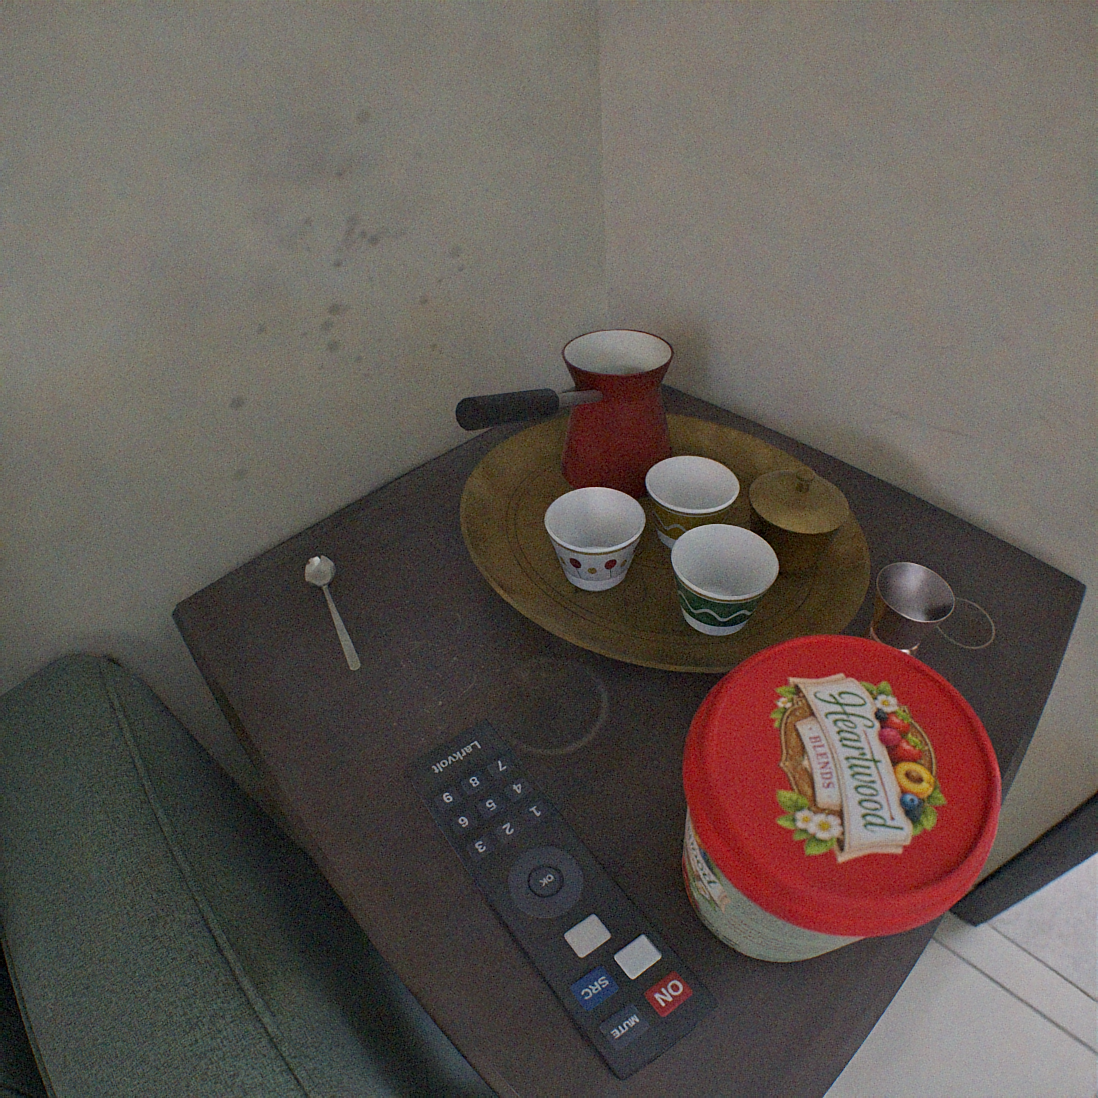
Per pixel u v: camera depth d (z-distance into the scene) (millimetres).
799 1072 195
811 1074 193
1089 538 376
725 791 185
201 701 528
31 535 359
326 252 417
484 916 259
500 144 463
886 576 289
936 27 281
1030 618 353
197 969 211
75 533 382
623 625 379
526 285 561
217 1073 177
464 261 502
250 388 430
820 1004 214
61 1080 169
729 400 593
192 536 452
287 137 354
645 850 278
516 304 564
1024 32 245
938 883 150
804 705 205
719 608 335
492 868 256
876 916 151
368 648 384
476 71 413
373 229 433
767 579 346
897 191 367
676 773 307
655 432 446
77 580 398
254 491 474
